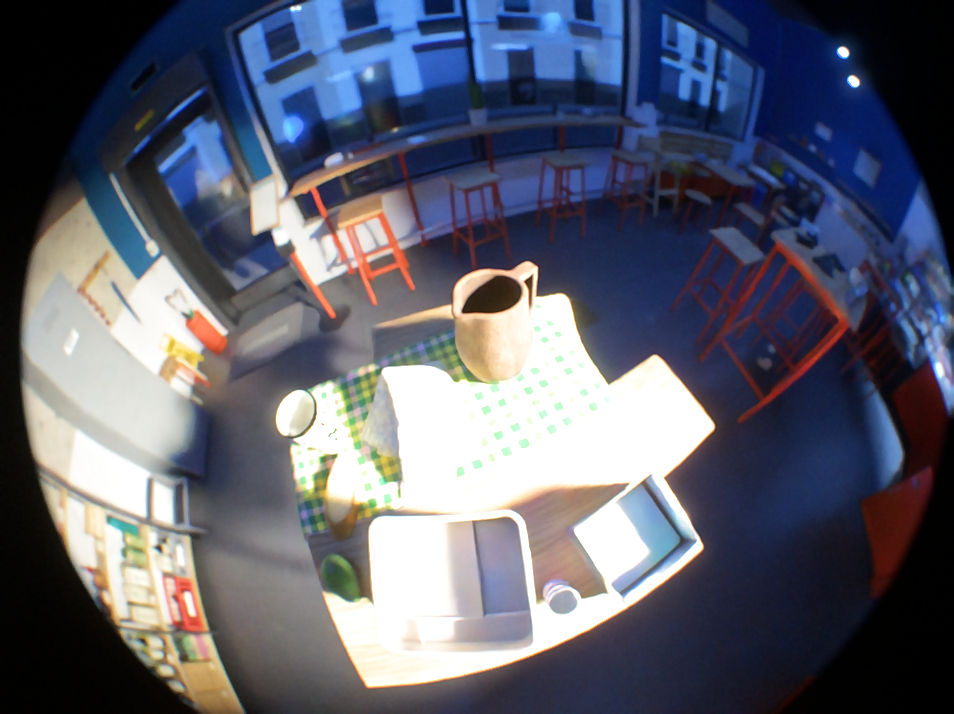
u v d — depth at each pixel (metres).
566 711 0.534
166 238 1.251
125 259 1.015
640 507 0.332
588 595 0.293
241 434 1.592
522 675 0.727
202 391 1.860
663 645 0.691
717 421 1.370
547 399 0.486
